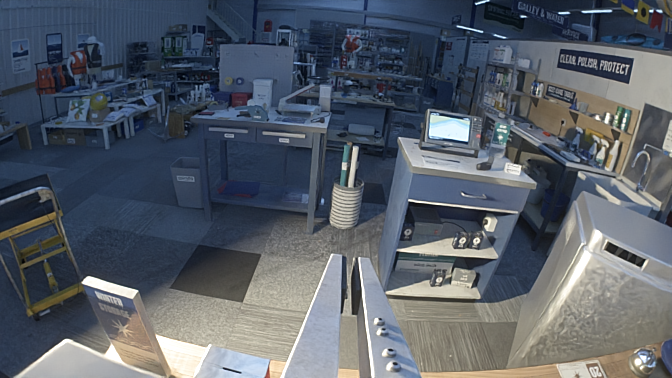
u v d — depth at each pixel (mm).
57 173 3059
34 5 3943
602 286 967
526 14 5732
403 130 6027
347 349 1578
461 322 1785
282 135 2168
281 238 2461
